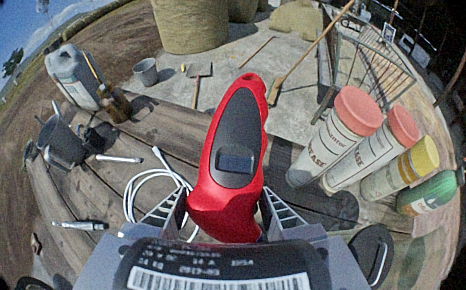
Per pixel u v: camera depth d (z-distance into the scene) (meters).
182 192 0.116
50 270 0.573
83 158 0.370
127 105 0.418
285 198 0.301
